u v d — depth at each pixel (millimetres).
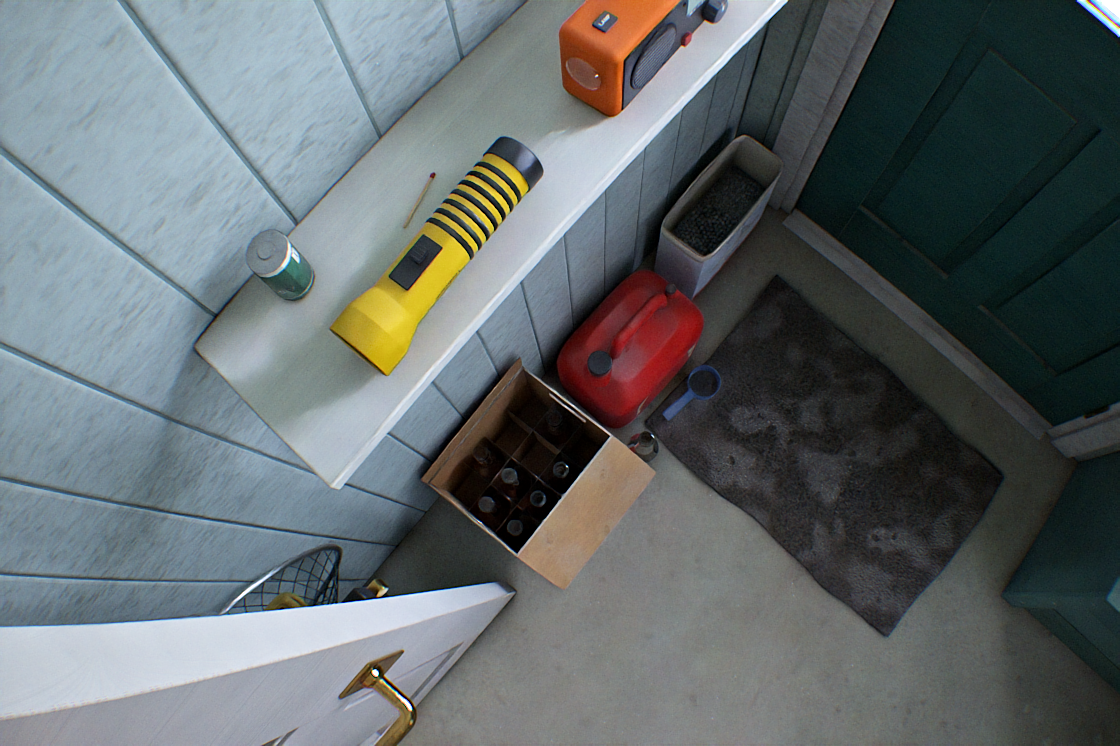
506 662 1573
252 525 909
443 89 620
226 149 467
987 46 982
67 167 354
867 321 1736
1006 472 1649
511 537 1631
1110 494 1384
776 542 1625
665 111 613
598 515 1418
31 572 534
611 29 535
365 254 587
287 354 569
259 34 419
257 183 519
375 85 559
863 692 1543
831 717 1532
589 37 533
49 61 298
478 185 551
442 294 578
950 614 1577
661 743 1528
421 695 1441
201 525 782
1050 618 1477
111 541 631
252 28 411
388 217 594
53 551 550
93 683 216
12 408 420
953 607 1581
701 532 1633
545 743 1531
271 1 407
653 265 1770
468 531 1638
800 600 1595
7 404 413
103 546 622
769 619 1587
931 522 1620
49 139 330
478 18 606
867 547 1612
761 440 1668
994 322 1513
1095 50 818
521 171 559
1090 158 975
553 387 1708
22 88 292
